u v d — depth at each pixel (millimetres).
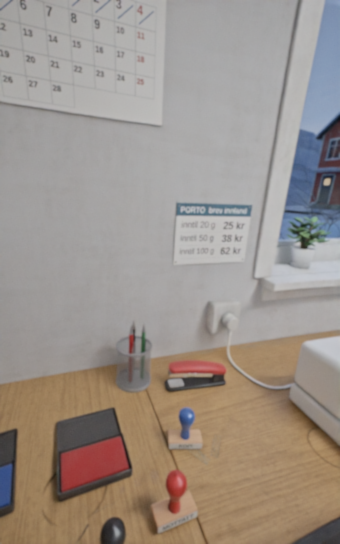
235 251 741
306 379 581
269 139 678
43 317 629
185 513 392
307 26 616
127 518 399
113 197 599
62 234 588
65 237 592
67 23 487
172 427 544
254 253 768
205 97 600
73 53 501
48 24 480
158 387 649
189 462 479
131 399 609
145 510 409
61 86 509
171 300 726
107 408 571
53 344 656
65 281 620
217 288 763
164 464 474
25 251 575
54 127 527
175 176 629
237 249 741
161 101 570
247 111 639
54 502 414
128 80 540
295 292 849
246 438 531
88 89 524
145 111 566
